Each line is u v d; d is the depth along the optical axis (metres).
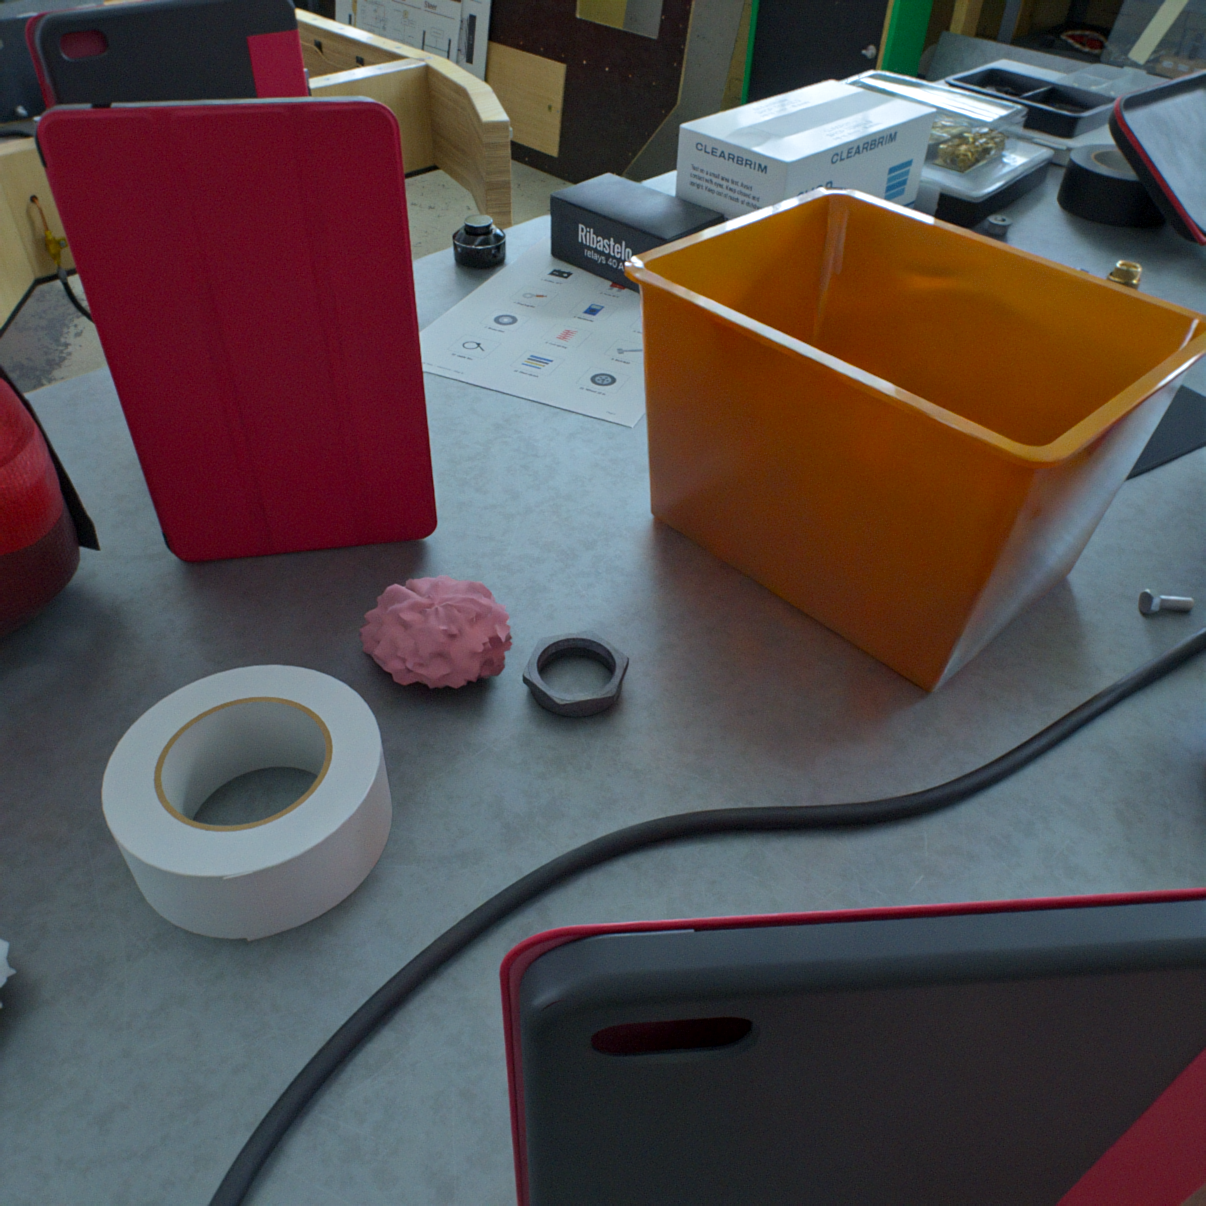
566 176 3.535
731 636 0.585
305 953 0.431
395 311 0.538
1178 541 0.665
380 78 1.822
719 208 0.939
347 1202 0.361
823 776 0.511
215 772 0.487
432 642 0.523
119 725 0.522
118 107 0.452
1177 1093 0.195
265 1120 0.371
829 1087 0.179
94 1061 0.395
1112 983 0.161
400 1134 0.378
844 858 0.475
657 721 0.535
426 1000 0.417
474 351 0.825
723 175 0.919
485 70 3.608
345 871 0.441
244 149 0.471
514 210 3.338
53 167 0.460
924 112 0.981
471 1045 0.404
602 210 0.900
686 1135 0.189
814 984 0.154
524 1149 0.216
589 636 0.561
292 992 0.418
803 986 0.154
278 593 0.601
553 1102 0.174
